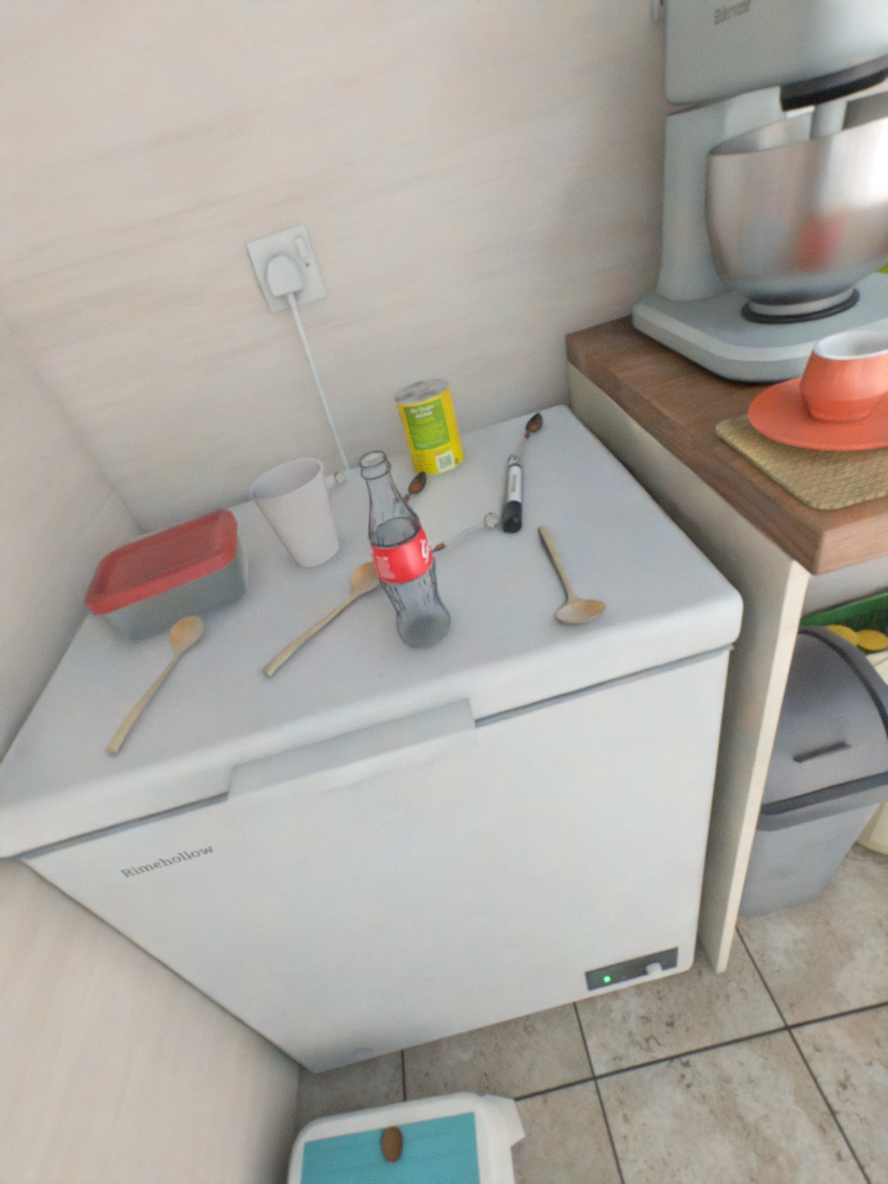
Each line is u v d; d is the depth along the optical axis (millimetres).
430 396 711
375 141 713
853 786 768
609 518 594
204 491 945
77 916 629
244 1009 788
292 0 634
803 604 1319
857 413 461
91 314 775
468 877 668
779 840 828
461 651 498
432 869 645
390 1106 821
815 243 521
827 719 774
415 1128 791
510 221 785
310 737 483
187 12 628
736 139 616
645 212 803
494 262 811
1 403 720
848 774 771
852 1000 913
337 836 580
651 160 769
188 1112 724
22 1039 535
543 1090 921
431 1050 997
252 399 871
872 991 916
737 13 526
